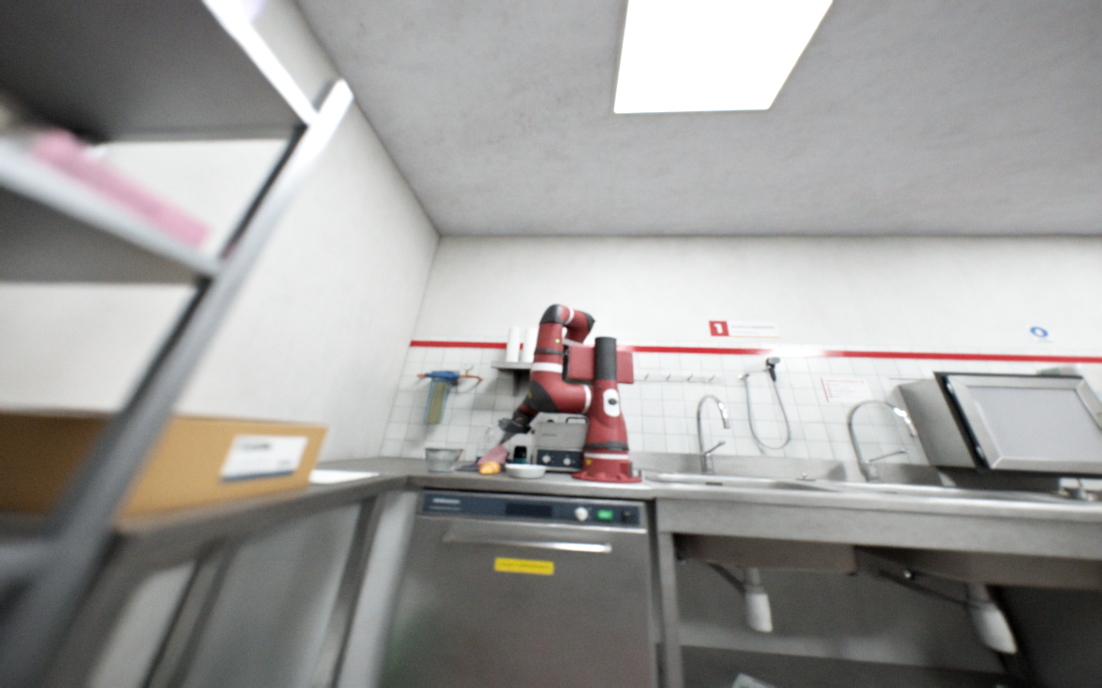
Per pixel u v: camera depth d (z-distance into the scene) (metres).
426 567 0.849
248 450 0.529
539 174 1.647
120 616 0.359
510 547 0.858
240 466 0.517
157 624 0.743
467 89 1.260
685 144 1.448
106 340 0.643
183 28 0.424
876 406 1.554
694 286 1.906
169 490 0.426
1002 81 1.153
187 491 0.447
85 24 0.424
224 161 0.843
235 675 0.800
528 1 1.000
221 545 0.816
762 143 1.427
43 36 0.440
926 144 1.397
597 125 1.380
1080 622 1.016
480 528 0.881
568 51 1.123
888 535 0.833
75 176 0.314
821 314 1.783
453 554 0.858
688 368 1.686
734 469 1.467
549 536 0.864
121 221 0.326
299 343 1.097
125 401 0.353
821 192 1.679
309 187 1.112
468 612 0.804
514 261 2.059
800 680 1.047
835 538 0.836
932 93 1.201
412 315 1.857
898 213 1.800
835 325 1.751
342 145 1.258
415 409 1.675
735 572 1.317
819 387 1.607
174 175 0.740
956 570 0.876
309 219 1.118
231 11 0.419
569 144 1.473
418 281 1.911
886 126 1.329
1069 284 1.777
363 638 0.817
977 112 1.260
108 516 0.324
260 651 0.817
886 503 0.853
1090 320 1.684
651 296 1.893
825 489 1.083
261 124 0.553
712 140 1.423
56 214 0.301
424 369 1.768
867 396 1.574
